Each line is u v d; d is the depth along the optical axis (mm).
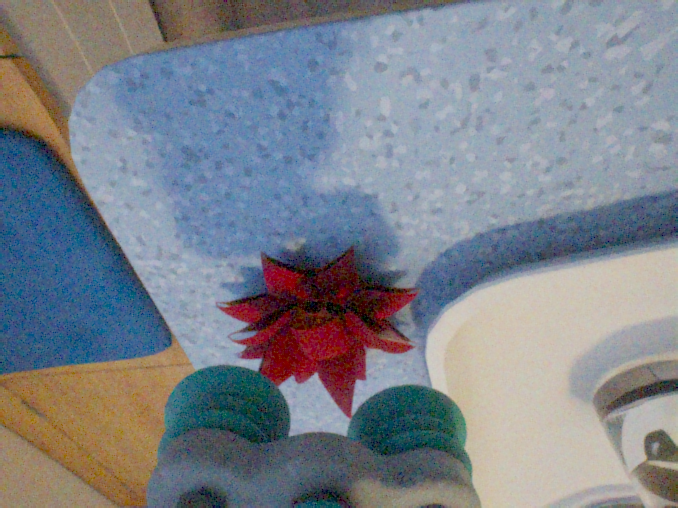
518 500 292
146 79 110
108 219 141
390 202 135
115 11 570
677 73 109
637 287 154
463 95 112
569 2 98
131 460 932
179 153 124
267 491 77
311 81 110
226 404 90
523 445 237
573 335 173
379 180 129
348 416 163
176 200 135
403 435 88
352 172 128
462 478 80
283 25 114
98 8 533
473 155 123
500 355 182
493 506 300
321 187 131
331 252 149
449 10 99
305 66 108
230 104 114
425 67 107
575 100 112
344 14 114
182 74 109
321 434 83
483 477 266
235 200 135
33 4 435
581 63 106
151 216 140
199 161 126
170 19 745
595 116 115
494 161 125
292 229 142
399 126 118
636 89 110
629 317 165
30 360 614
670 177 127
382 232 143
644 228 140
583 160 124
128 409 785
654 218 137
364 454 82
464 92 111
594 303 160
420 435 88
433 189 131
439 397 100
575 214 137
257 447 83
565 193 132
